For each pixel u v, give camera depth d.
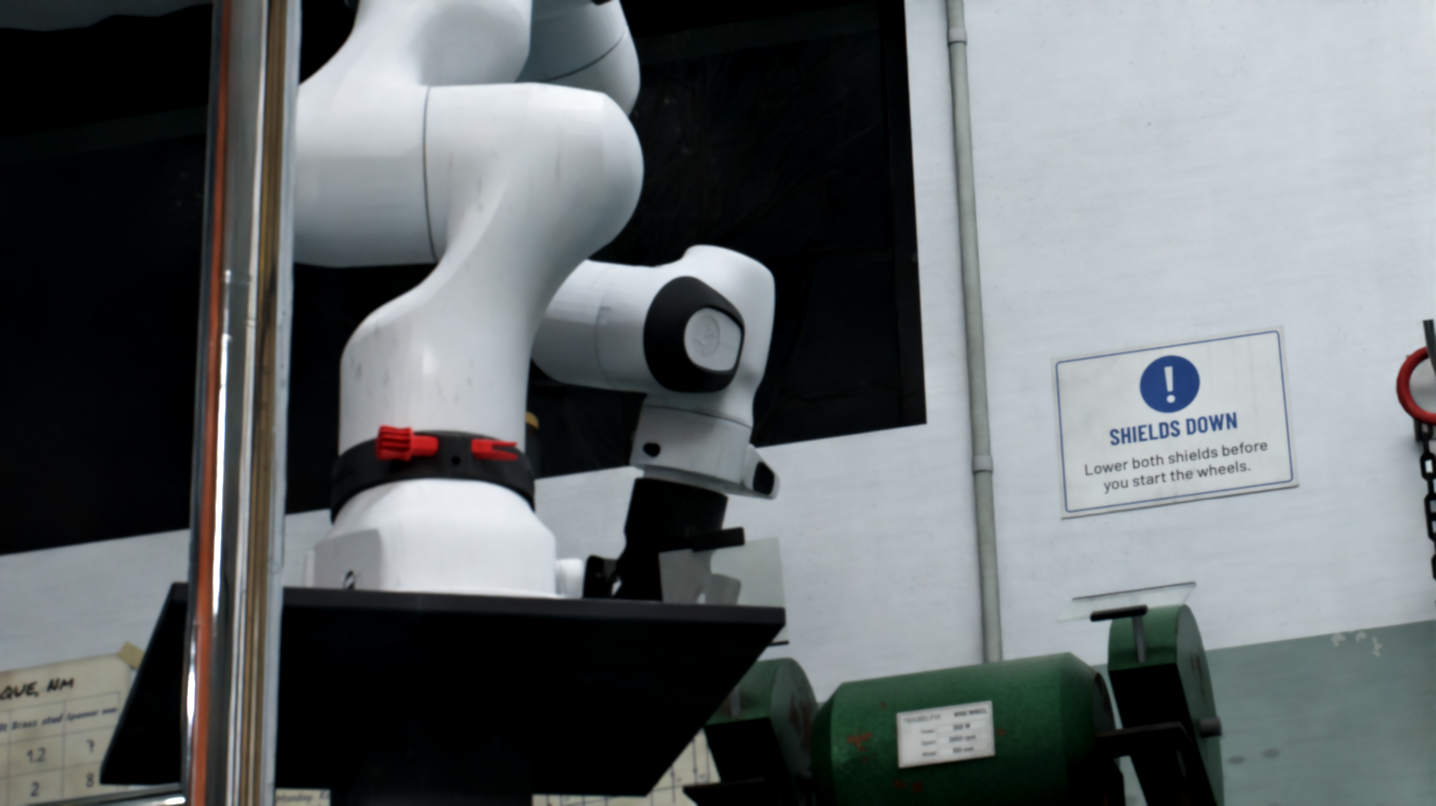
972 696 2.761
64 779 3.378
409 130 2.342
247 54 1.086
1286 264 3.390
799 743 2.827
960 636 3.295
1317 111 3.448
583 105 2.371
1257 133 3.449
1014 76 3.515
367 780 2.157
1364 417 3.317
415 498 2.194
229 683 1.002
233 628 1.009
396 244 2.353
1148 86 3.487
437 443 2.236
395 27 2.410
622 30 2.800
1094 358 3.381
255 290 1.053
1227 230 3.414
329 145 2.334
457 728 2.189
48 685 3.419
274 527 1.029
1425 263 3.368
